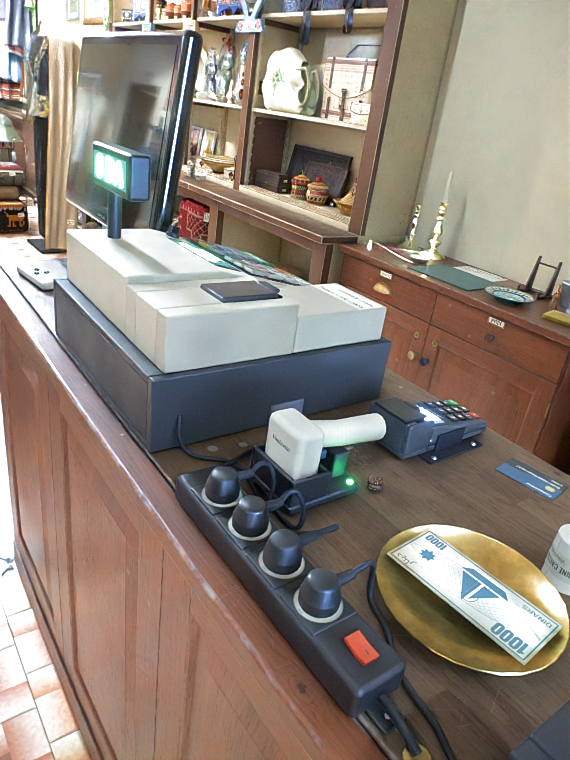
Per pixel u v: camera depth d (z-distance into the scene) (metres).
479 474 0.785
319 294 0.892
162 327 0.675
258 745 0.551
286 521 0.632
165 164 1.027
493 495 0.743
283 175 3.169
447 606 0.553
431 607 0.549
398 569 0.582
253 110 3.152
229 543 0.555
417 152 2.585
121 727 0.985
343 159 3.015
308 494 0.643
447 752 0.419
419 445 0.791
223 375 0.735
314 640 0.462
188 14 3.619
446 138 2.515
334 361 0.848
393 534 0.646
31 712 1.305
